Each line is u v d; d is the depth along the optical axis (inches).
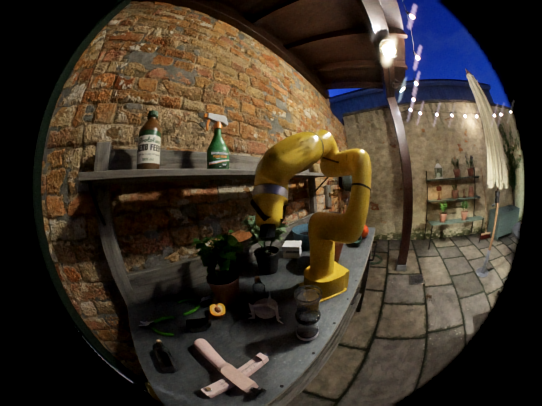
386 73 36.90
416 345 11.16
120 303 8.99
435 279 33.45
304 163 11.71
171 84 18.84
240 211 31.54
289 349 8.15
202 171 15.70
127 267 12.79
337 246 21.93
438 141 63.48
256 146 35.39
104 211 9.66
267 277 21.94
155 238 17.37
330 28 31.09
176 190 20.79
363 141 103.63
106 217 9.81
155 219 17.67
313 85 67.56
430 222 62.43
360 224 12.98
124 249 12.93
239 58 31.74
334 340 22.12
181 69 19.89
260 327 11.30
